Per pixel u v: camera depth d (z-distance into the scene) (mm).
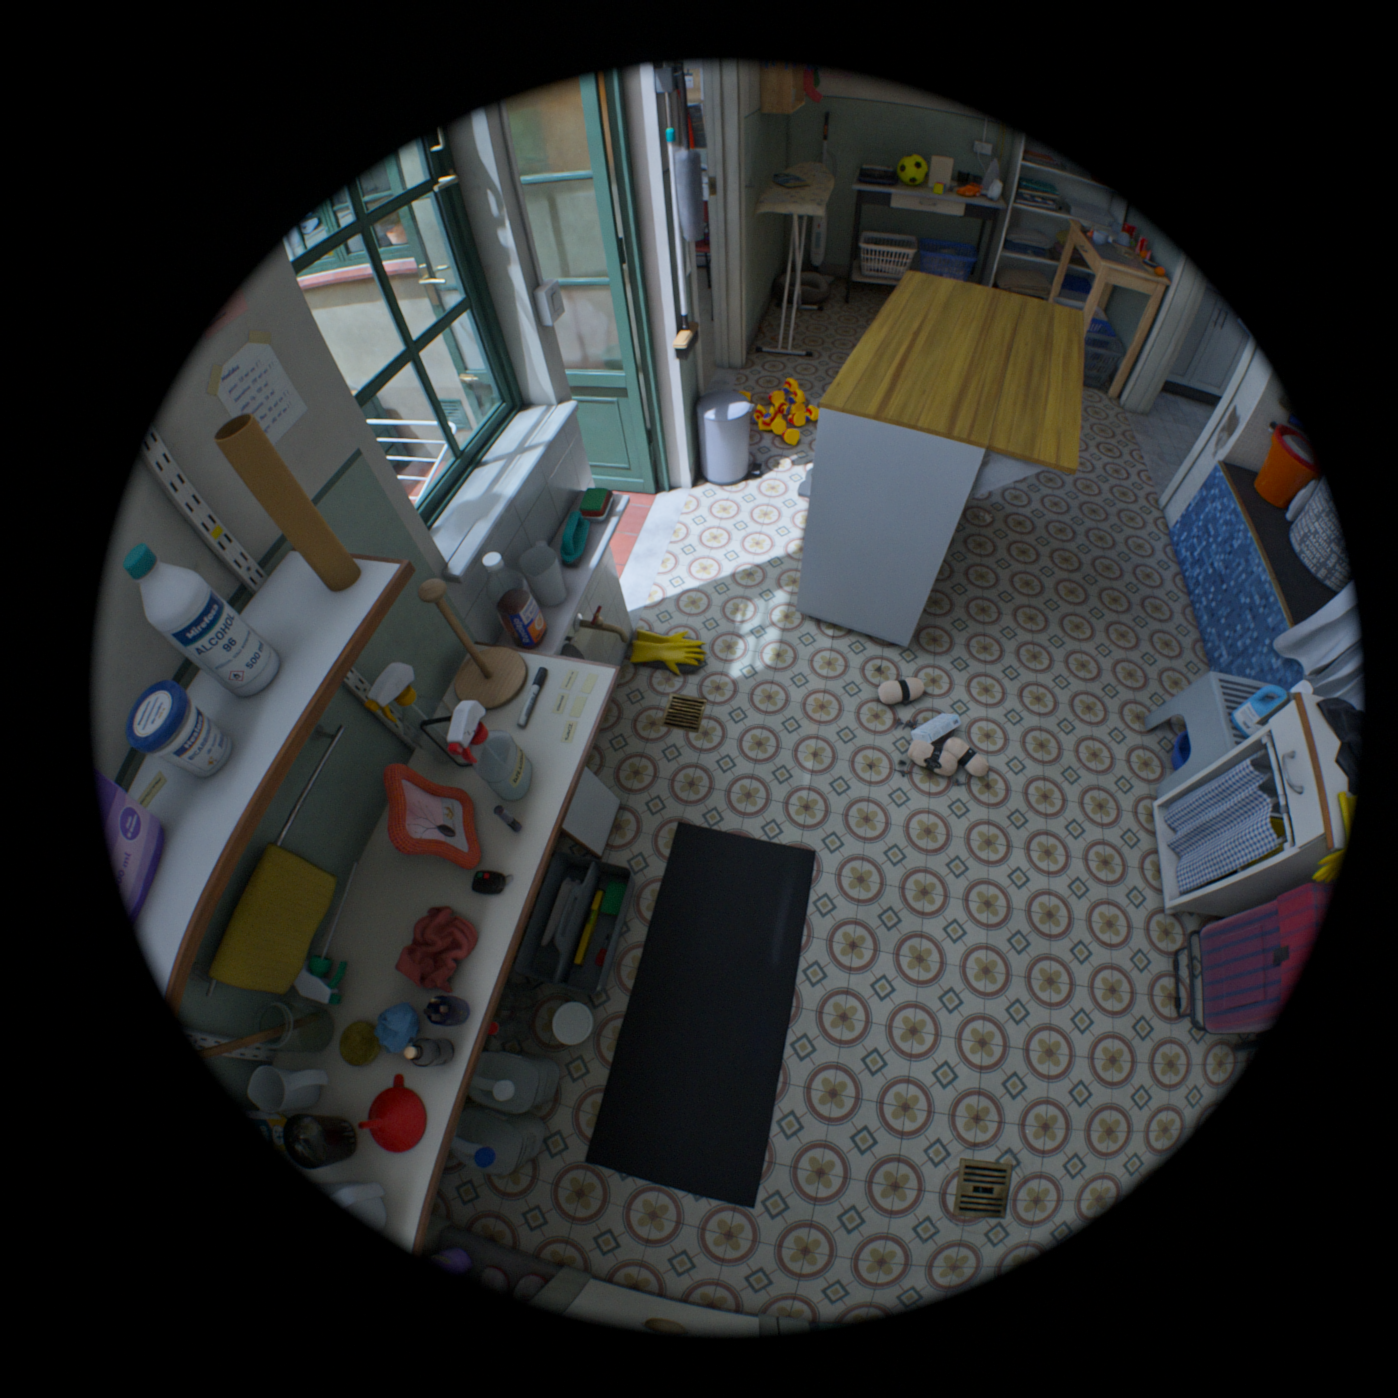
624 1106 1394
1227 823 1382
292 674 577
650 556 2472
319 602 633
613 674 1107
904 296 1850
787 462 2804
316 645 597
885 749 1939
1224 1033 1285
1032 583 2333
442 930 837
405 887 891
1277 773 1219
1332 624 1396
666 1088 1417
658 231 1760
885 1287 1133
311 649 594
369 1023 772
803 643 2193
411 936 849
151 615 440
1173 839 1583
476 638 1196
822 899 1678
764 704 2049
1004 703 2023
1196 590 2230
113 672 481
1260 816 1249
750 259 3033
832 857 1745
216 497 578
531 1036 1492
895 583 1874
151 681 535
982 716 1997
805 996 1537
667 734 1994
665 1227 1240
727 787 1880
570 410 1323
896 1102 1383
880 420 1435
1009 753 1916
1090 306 2754
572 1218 1249
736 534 2531
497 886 885
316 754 812
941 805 1824
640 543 2518
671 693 2087
